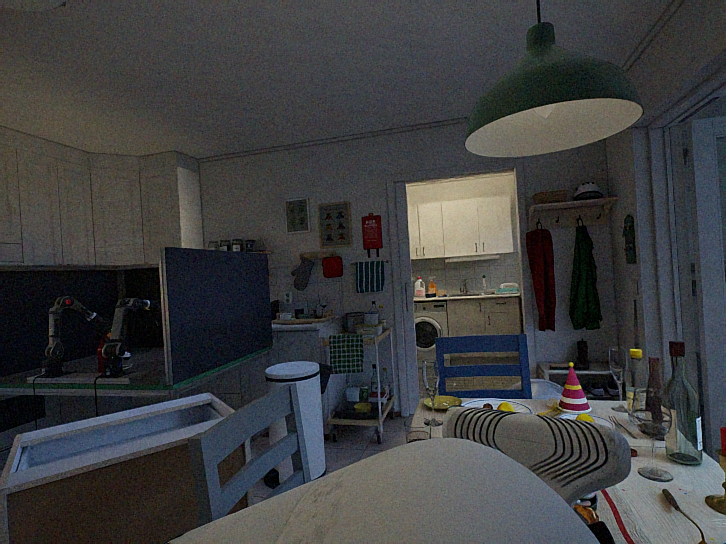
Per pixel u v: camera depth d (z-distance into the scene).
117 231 3.628
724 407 2.355
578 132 0.920
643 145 2.528
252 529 0.065
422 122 3.340
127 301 2.268
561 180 3.137
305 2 1.793
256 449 2.990
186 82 2.435
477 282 5.473
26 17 1.776
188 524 1.175
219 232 3.911
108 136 3.214
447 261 5.304
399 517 0.051
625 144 2.688
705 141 2.359
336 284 3.608
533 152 0.978
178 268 2.055
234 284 2.542
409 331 3.496
